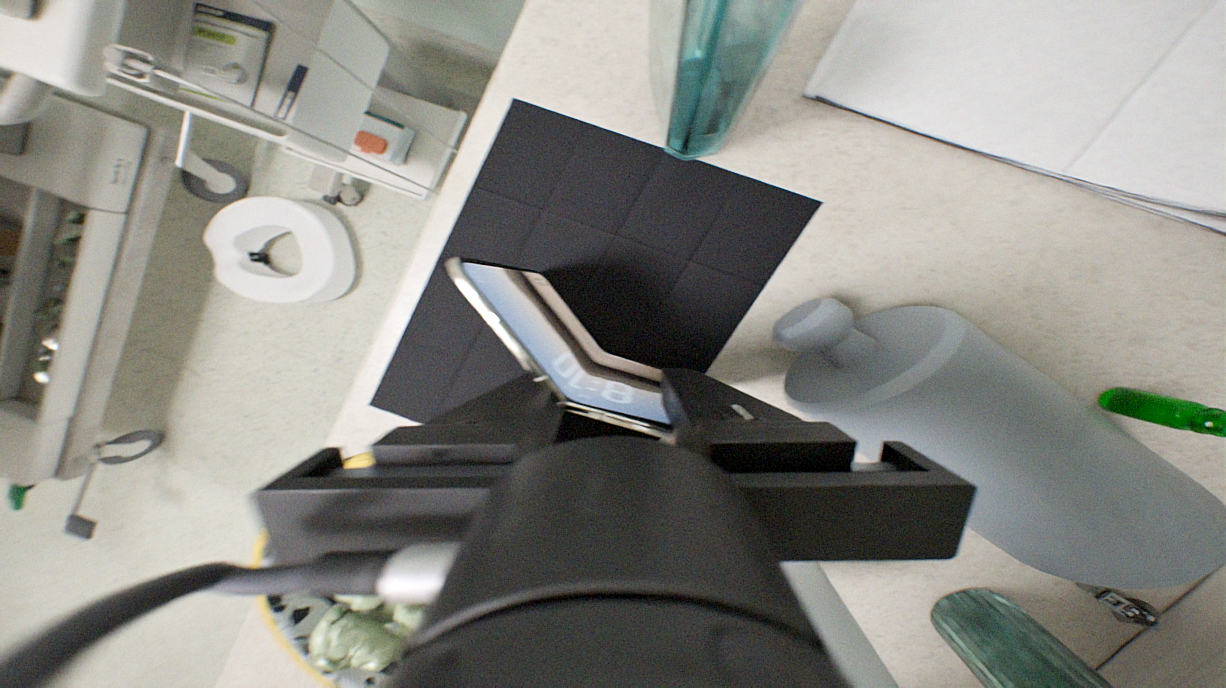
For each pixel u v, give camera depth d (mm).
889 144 223
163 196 982
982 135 211
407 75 798
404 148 853
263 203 1053
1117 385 237
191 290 1275
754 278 244
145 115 1175
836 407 174
